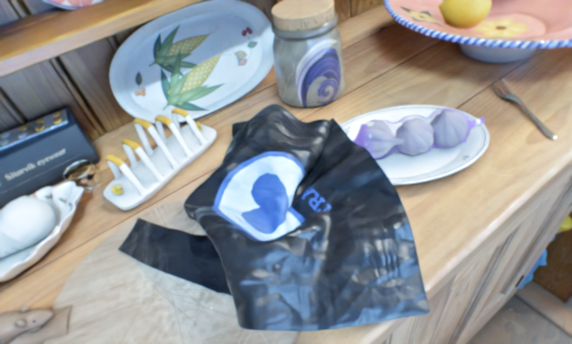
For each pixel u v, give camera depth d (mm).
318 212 359
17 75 504
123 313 342
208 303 336
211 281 344
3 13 460
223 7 611
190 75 613
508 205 384
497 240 524
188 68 610
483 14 548
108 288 366
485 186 408
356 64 661
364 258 323
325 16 495
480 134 445
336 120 545
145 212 439
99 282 373
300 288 306
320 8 496
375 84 601
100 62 559
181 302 341
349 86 609
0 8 456
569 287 1183
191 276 343
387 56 664
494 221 373
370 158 374
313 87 550
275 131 430
